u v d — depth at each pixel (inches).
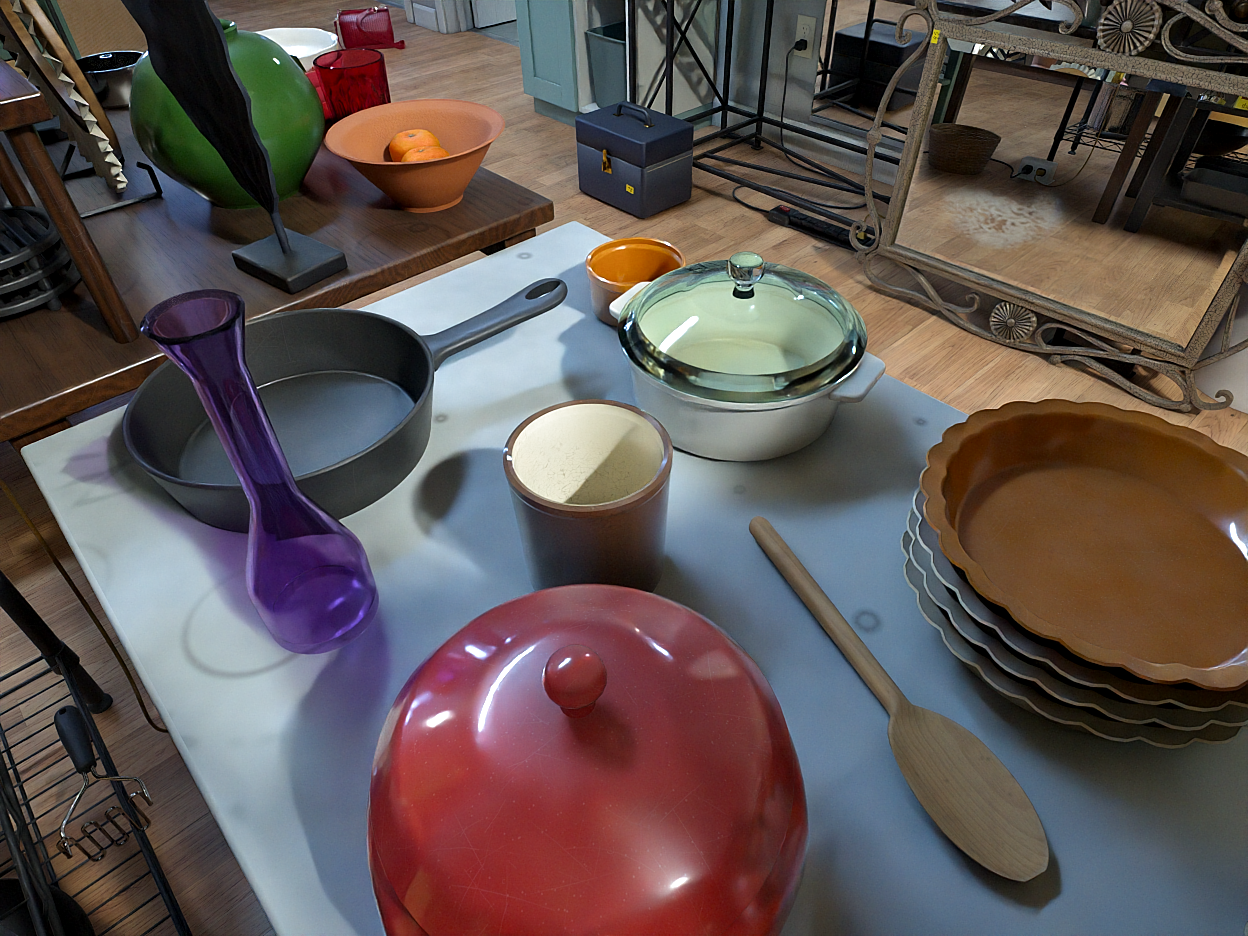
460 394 22.86
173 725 15.27
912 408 21.96
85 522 19.35
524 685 10.44
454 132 32.26
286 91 29.29
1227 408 64.34
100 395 23.47
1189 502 16.37
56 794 42.42
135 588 17.79
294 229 30.07
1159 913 12.49
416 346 21.53
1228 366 63.33
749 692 10.92
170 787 42.57
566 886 8.98
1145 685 12.85
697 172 101.58
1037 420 17.14
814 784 14.14
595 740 9.83
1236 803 13.74
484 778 9.62
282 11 168.80
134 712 45.95
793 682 15.68
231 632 16.84
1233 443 61.20
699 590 17.42
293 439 21.15
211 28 21.23
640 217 91.31
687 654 11.01
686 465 20.43
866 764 14.40
